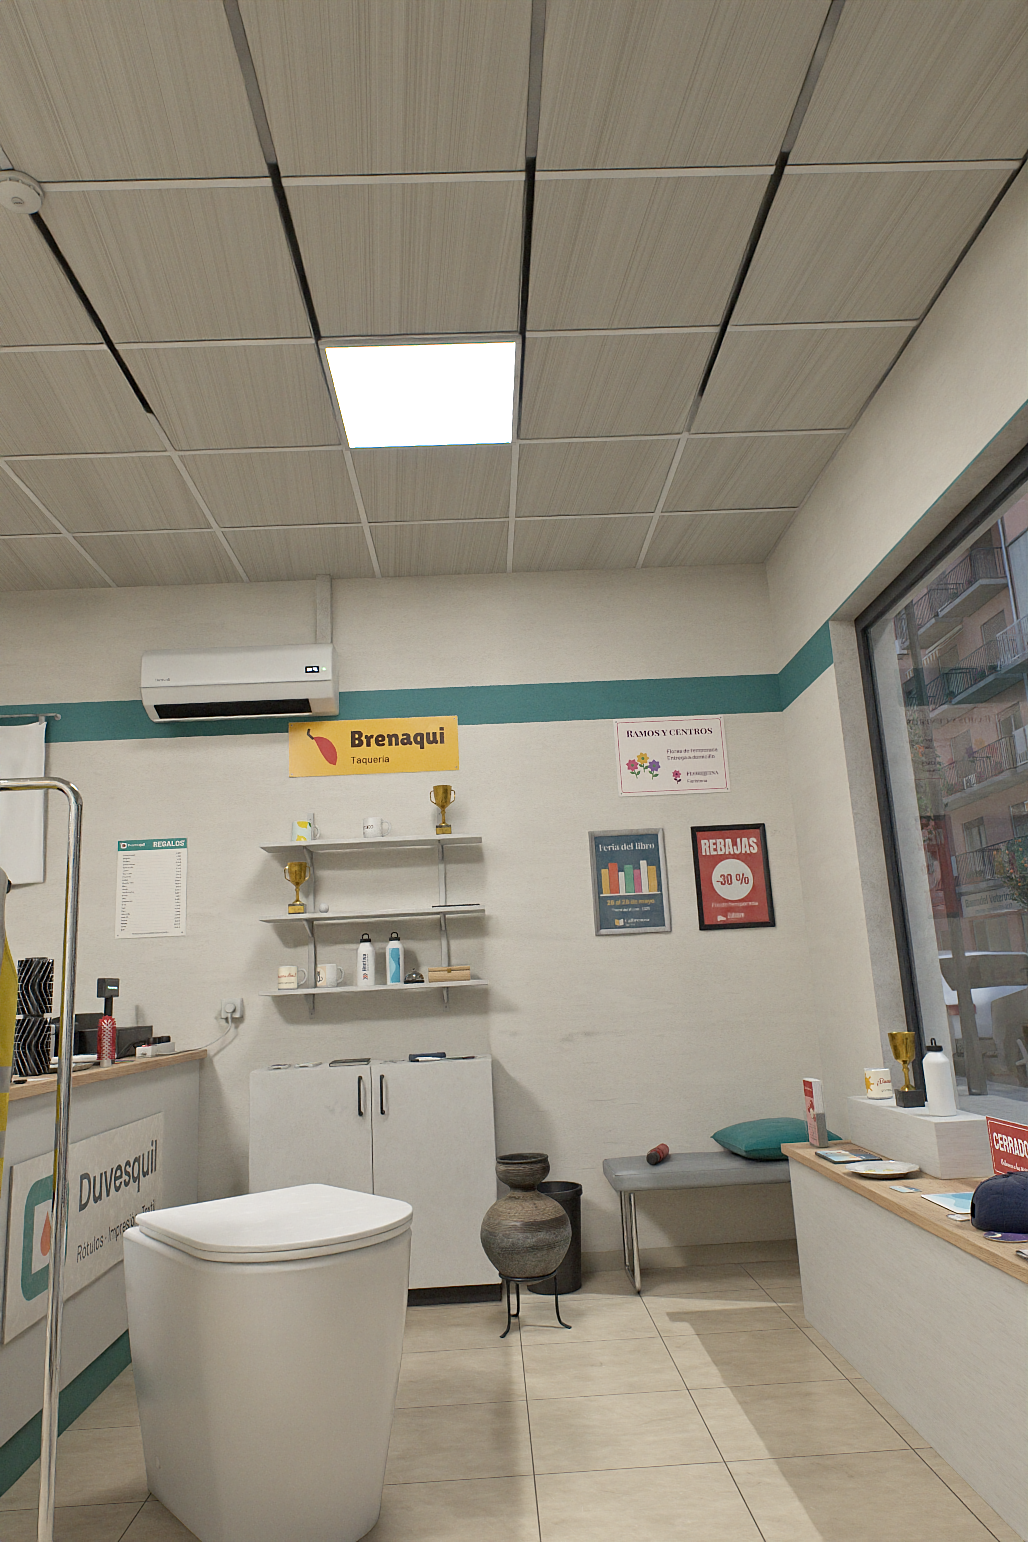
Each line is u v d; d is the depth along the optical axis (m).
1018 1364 2.001
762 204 2.559
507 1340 3.326
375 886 4.396
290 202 2.478
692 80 2.200
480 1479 2.382
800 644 4.316
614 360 3.168
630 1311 3.558
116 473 3.680
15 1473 2.492
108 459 3.584
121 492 3.816
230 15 2.001
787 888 4.439
